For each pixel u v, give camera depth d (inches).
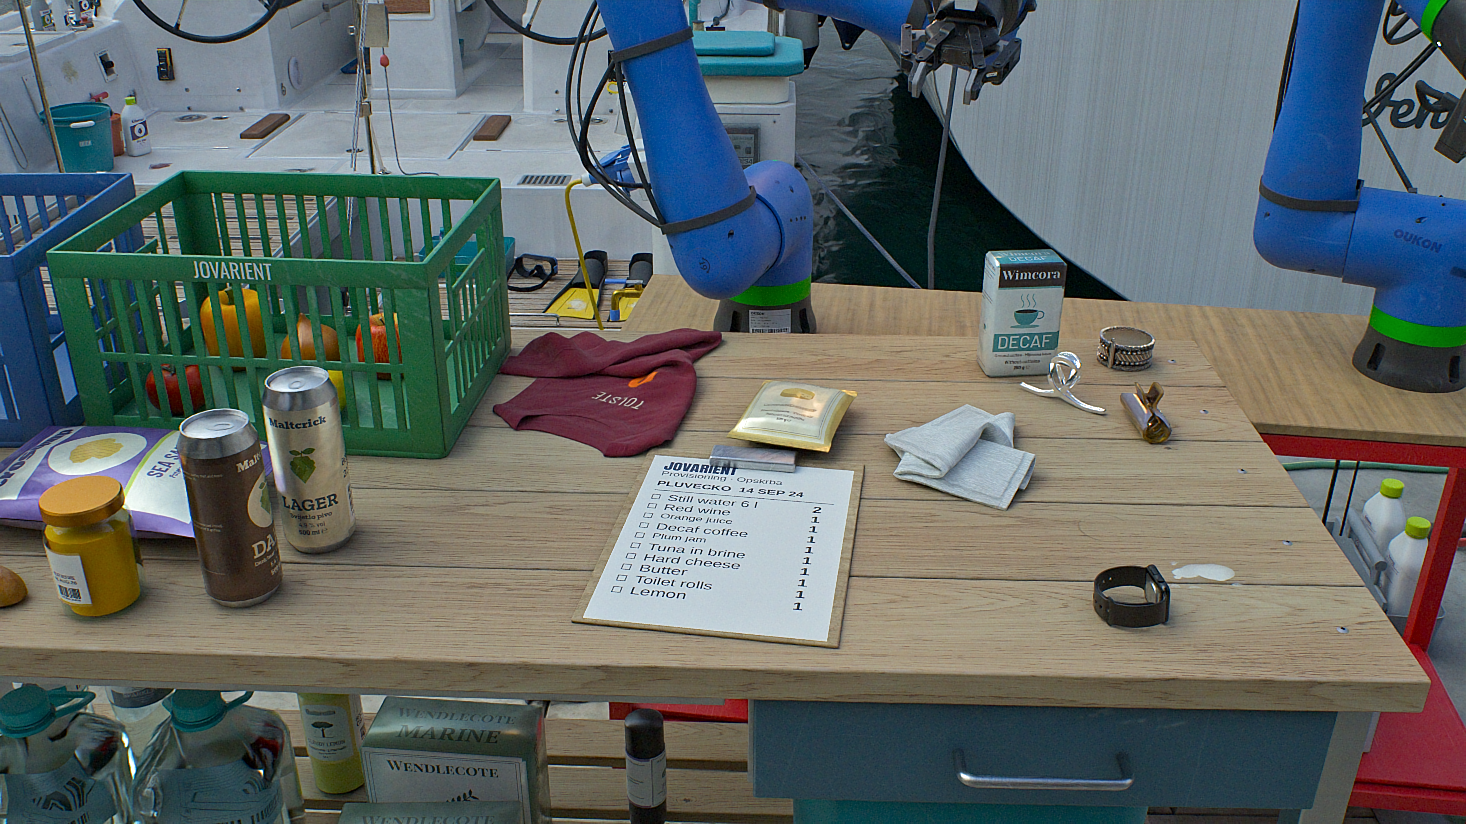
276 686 44.41
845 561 47.47
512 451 55.25
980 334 62.63
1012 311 60.54
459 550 48.30
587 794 70.19
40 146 212.90
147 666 43.00
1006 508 51.01
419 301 51.46
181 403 56.84
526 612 44.80
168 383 56.52
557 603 45.29
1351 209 69.71
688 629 43.71
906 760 44.19
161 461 49.15
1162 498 51.91
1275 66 184.00
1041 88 186.61
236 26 243.36
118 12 243.09
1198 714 42.94
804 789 44.90
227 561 43.76
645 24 63.29
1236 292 199.02
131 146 218.88
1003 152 190.87
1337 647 43.10
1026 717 43.23
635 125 199.41
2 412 57.63
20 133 208.18
